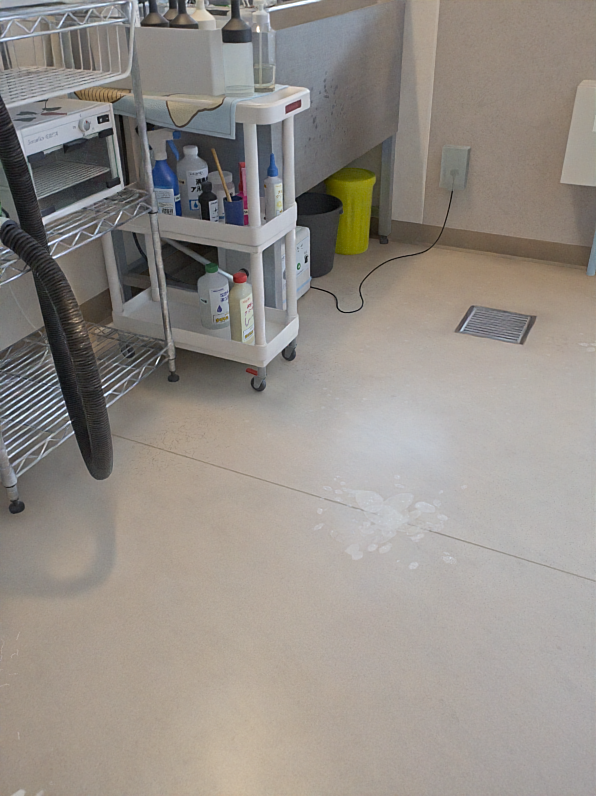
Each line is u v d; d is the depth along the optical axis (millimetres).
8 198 1476
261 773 1047
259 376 1867
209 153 1875
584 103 2191
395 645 1226
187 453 1682
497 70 2353
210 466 1640
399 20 2351
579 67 2250
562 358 2027
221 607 1300
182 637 1247
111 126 1607
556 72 2283
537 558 1389
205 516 1501
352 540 1436
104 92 1642
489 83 2381
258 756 1068
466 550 1409
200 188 1811
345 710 1127
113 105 1640
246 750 1076
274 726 1107
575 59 2245
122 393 1755
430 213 2679
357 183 2527
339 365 2008
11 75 1522
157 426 1776
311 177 2027
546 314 2258
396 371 1977
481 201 2576
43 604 1314
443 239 2703
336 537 1444
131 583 1352
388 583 1341
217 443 1713
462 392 1883
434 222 2689
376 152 2657
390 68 2374
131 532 1465
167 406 1849
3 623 1280
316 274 2498
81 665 1204
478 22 2311
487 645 1224
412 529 1460
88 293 2194
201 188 1734
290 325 1919
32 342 1916
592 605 1293
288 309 1937
